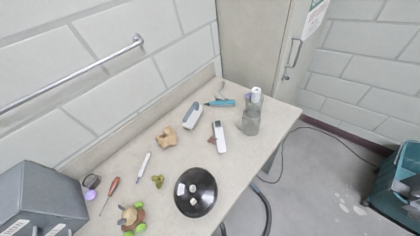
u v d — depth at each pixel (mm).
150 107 764
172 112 854
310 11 667
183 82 861
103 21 499
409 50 849
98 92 583
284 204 1195
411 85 927
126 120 724
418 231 888
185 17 696
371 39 928
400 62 902
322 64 1202
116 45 555
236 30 777
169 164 635
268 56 738
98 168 691
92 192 586
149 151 684
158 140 683
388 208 933
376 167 1215
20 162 487
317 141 1488
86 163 658
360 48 988
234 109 777
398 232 978
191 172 544
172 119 815
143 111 752
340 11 948
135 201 558
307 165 1357
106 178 648
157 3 588
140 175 613
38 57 434
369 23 894
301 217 1121
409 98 968
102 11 486
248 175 544
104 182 637
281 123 665
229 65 977
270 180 1332
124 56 590
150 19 596
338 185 1211
